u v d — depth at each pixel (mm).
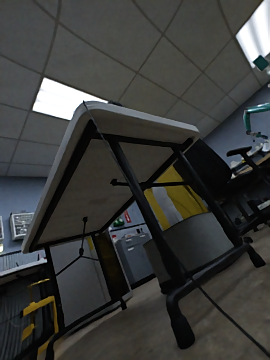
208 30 2951
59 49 2333
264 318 355
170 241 1085
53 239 1319
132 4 2295
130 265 3577
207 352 335
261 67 2335
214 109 4779
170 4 2467
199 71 3538
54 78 2576
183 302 700
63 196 893
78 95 2933
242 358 296
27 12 2050
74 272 1718
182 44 2944
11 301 2750
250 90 4736
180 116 4438
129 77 3041
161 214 2336
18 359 2572
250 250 697
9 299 2755
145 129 728
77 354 836
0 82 2391
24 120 2909
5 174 3673
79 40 2340
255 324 348
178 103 4036
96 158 753
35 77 2477
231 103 4869
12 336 2634
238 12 2985
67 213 1065
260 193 4775
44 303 1949
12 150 3279
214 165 1626
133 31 2505
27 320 2744
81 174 803
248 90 4700
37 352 1675
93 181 891
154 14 2462
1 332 2611
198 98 4171
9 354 2583
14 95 2558
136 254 3809
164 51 2915
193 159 1784
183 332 382
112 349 606
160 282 1132
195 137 913
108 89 3065
